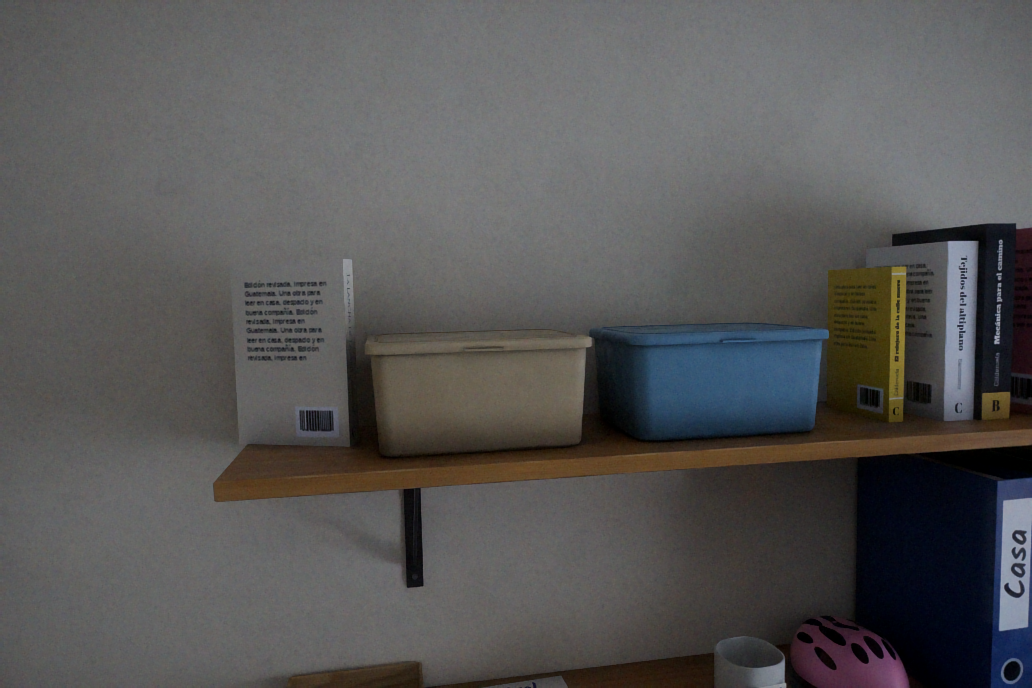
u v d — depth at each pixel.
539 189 0.953
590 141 0.961
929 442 0.802
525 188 0.950
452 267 0.940
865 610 1.057
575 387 0.767
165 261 0.875
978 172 1.073
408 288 0.931
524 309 0.961
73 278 0.858
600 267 0.977
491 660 0.989
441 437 0.747
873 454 0.791
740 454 0.761
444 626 0.973
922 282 0.906
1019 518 0.841
